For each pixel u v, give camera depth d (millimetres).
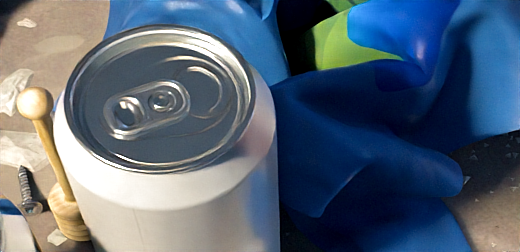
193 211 363
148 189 355
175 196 357
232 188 362
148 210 359
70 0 574
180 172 350
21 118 542
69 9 572
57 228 514
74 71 366
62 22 568
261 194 385
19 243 382
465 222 515
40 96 417
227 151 357
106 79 370
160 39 378
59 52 559
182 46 376
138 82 370
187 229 373
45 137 439
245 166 362
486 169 528
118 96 365
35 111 417
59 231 513
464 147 533
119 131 359
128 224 372
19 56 558
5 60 557
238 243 399
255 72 379
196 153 357
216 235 384
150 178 353
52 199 491
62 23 568
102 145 358
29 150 530
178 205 358
